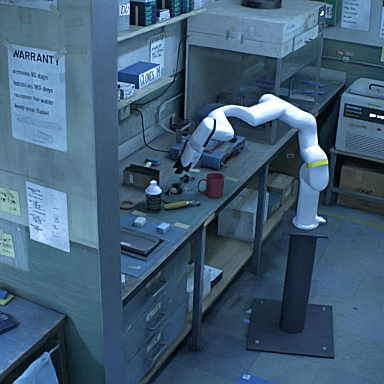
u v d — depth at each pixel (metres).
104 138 1.854
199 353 3.201
